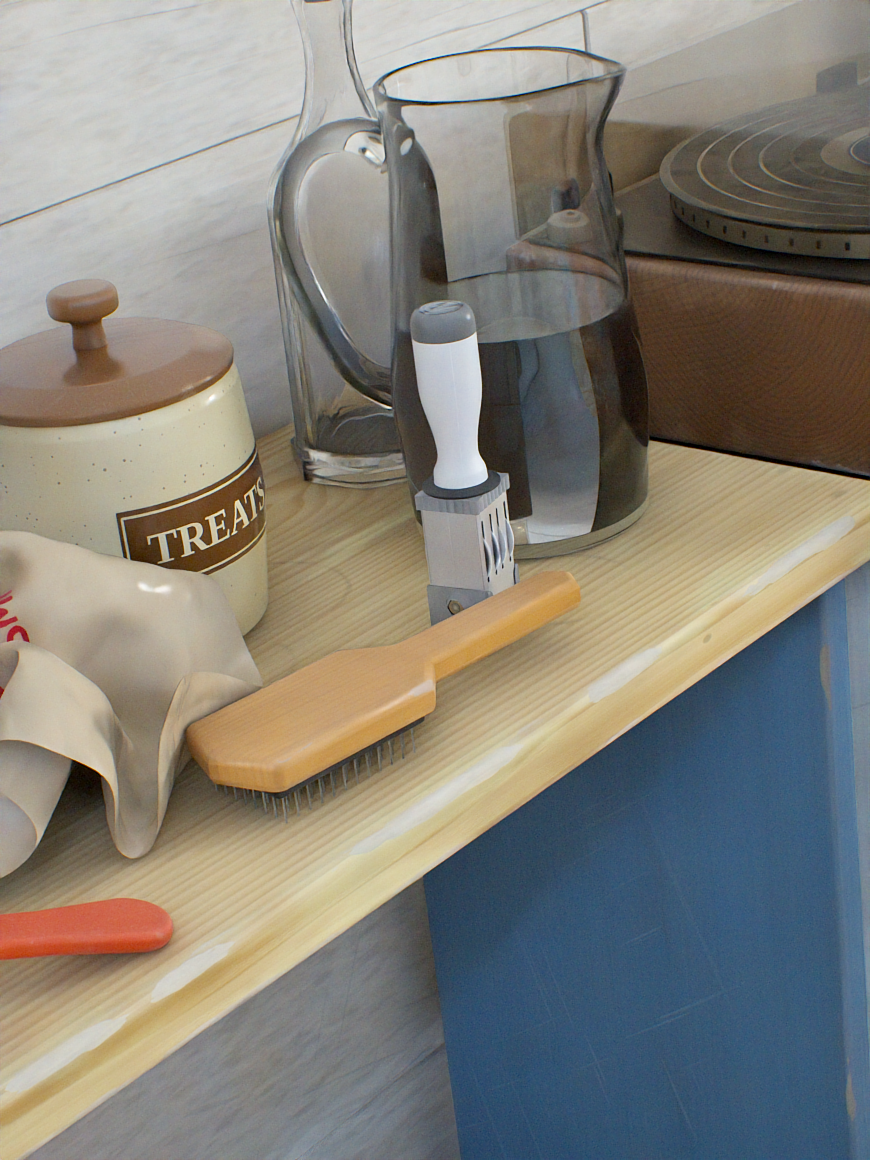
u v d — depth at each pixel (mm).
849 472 1232
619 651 1015
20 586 938
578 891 1350
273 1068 1414
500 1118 1475
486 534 1013
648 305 1274
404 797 922
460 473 1006
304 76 1285
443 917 1437
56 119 1164
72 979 833
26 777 875
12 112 1144
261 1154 1421
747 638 1065
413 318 985
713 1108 1346
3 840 885
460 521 1010
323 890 878
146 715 973
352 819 911
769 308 1224
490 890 1400
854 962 1249
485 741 956
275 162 1281
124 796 931
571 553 1112
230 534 1033
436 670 965
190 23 1217
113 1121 1321
